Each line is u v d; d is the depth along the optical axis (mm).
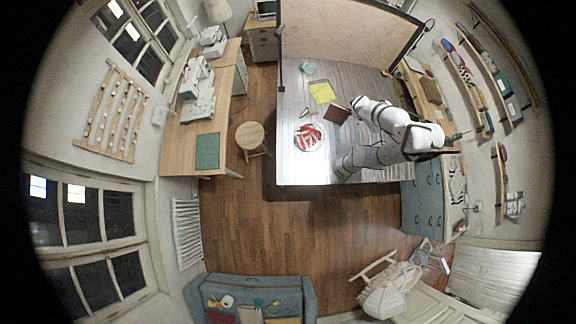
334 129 1225
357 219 1756
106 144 520
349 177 1133
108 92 464
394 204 1789
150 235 927
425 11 799
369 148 746
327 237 1714
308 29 1018
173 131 1149
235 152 1899
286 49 1264
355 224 1744
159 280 839
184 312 876
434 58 1095
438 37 860
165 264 900
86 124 327
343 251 1677
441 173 1038
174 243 1153
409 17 615
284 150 1184
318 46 1211
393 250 1594
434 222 1076
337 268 1631
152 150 1012
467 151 928
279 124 1224
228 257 1644
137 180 921
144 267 760
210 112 1095
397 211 1769
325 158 1183
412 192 1491
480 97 537
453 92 985
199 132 1146
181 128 1154
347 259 1654
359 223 1745
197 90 1004
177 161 1098
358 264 1636
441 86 1151
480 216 676
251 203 1784
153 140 1022
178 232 1199
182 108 1097
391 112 471
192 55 1343
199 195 1698
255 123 1495
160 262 882
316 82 1285
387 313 831
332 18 876
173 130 1151
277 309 1133
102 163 489
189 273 1243
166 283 842
